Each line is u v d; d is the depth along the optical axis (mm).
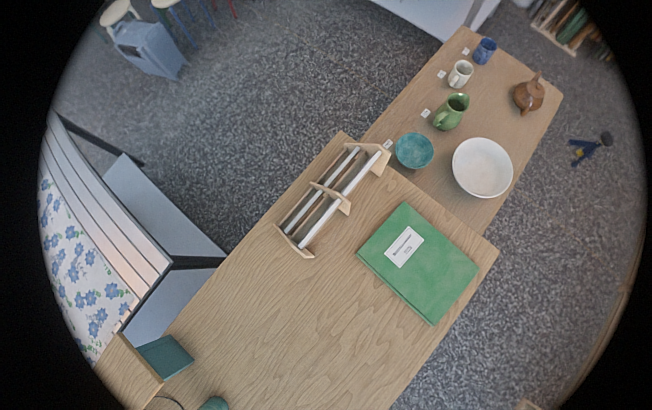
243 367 706
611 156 1845
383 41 2083
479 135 1099
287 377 700
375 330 731
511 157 1075
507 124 1112
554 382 1467
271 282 763
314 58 2044
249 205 1766
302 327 733
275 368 706
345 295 754
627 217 1725
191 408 674
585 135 1887
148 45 1628
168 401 676
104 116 1950
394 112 1125
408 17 1855
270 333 729
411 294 735
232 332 729
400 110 1127
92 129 1924
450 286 739
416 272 750
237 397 685
